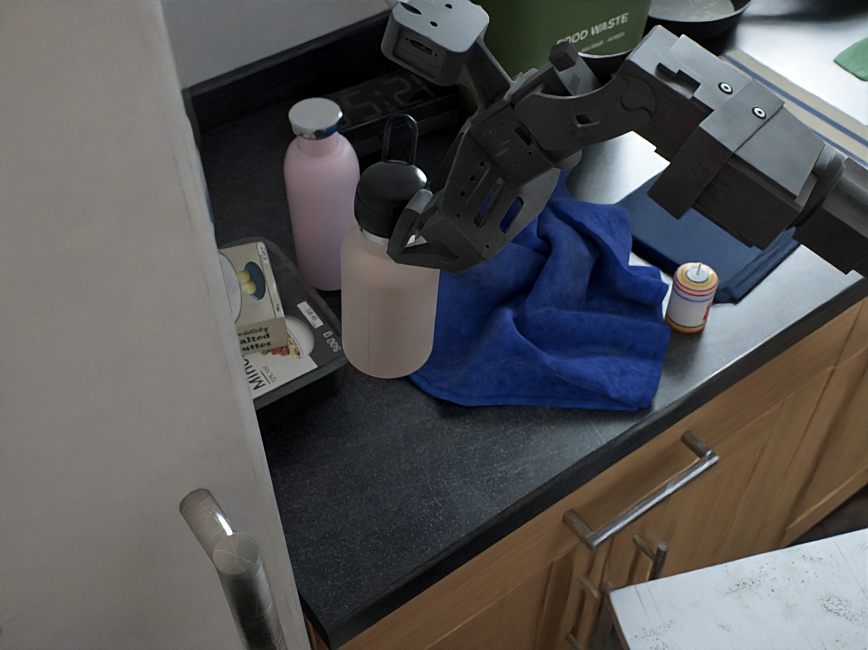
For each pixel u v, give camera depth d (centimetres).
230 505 52.5
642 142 115.5
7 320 36.6
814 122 116.3
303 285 93.4
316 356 87.6
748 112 49.8
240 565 45.7
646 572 125.6
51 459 42.4
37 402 40.0
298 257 98.4
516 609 104.9
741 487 129.3
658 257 102.7
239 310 85.9
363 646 86.9
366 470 86.0
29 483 42.5
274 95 119.1
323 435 88.4
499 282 94.4
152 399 43.9
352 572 79.6
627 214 103.5
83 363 40.1
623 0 107.1
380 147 113.8
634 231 103.9
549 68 53.4
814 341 109.3
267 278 88.4
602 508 101.6
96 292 38.3
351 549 80.9
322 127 86.6
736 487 127.9
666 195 50.1
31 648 49.8
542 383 91.5
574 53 52.1
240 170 112.6
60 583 48.0
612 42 111.0
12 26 30.1
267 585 48.1
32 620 48.4
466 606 95.8
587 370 89.6
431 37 53.5
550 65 54.4
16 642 48.8
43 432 41.2
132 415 43.7
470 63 55.2
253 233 105.7
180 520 50.7
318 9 117.5
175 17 107.0
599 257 99.8
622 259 96.2
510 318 91.5
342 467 86.2
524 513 84.9
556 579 106.6
